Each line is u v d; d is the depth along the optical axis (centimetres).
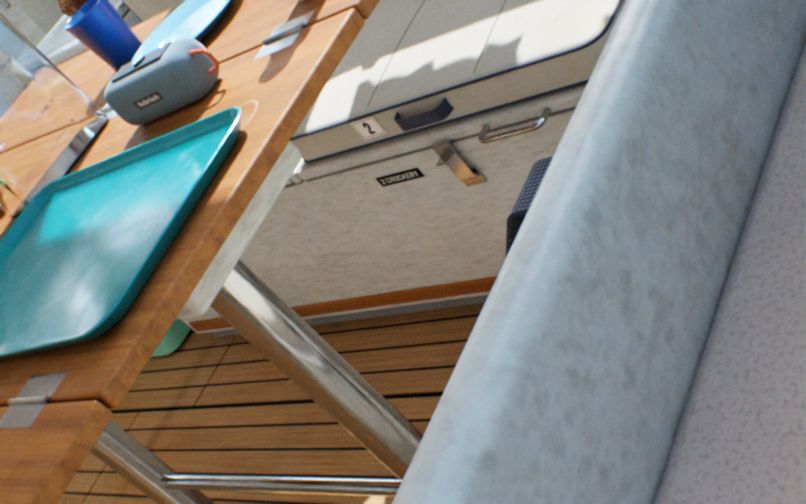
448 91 161.4
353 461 196.7
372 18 197.8
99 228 122.2
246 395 235.8
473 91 159.1
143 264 102.2
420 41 175.8
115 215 121.8
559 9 153.5
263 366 239.6
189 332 274.0
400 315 219.1
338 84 186.5
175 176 118.0
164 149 124.9
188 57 128.6
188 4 162.0
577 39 145.7
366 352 217.8
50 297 117.0
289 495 201.8
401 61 175.7
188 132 121.7
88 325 105.0
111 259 113.2
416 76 169.2
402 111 169.0
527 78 152.6
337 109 180.5
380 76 177.4
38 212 140.5
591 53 144.8
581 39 145.1
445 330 206.0
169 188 116.7
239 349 251.7
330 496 194.0
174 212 110.9
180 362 266.0
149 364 276.0
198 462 229.6
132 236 113.9
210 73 130.1
